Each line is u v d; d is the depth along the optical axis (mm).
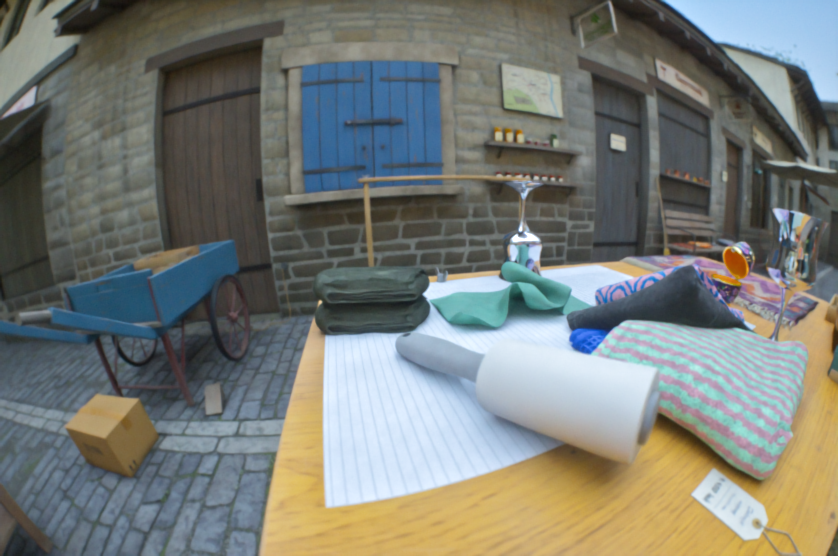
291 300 2303
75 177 1388
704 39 1839
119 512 528
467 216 2417
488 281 507
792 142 3007
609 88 2425
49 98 918
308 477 148
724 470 109
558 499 128
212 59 1609
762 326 267
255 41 1592
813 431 91
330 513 126
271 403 1300
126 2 896
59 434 702
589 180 2558
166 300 1015
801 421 107
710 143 2831
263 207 2150
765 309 302
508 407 165
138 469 746
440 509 131
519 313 371
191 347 1805
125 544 427
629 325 219
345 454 168
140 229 1784
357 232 2265
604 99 2457
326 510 128
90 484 563
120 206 1660
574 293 435
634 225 3010
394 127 2003
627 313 235
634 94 2500
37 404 797
